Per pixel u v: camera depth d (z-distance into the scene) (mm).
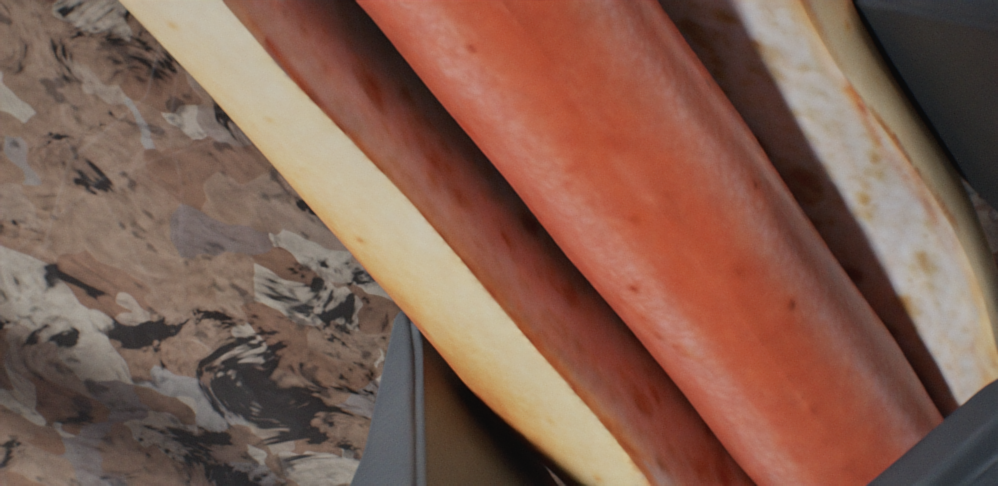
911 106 127
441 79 107
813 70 121
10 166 128
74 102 128
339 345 148
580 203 112
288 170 111
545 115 106
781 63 123
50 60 125
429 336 125
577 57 104
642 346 136
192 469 148
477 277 115
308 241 142
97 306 137
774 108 127
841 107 123
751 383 122
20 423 138
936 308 134
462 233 115
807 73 122
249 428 148
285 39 102
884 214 130
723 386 123
